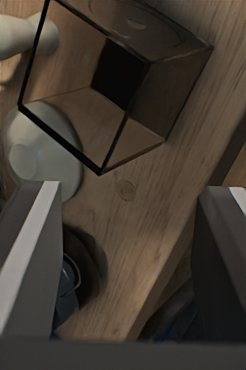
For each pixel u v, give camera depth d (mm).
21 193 89
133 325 436
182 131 333
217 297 74
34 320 71
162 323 917
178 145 339
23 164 405
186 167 341
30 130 397
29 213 80
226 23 291
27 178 407
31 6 378
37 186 93
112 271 420
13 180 446
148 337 881
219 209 84
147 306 436
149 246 385
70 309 402
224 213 83
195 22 302
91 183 401
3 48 330
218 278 74
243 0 280
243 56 291
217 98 310
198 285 92
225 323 68
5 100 431
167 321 925
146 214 376
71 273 390
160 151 349
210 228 82
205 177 334
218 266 74
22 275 61
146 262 393
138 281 405
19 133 404
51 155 392
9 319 54
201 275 89
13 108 415
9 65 414
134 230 389
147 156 358
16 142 402
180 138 336
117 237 403
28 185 93
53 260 90
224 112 310
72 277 390
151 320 915
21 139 400
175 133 337
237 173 1023
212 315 78
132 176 372
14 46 337
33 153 394
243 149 998
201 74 311
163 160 350
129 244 398
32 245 69
